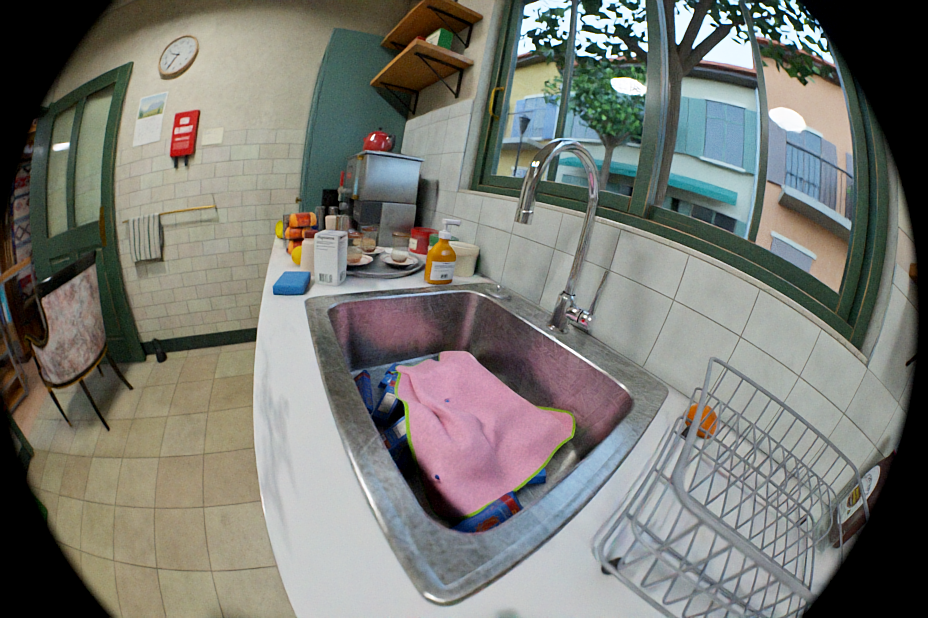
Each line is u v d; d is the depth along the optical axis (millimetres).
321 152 1029
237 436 941
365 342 561
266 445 193
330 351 349
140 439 589
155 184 787
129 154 546
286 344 343
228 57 686
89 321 436
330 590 98
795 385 171
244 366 1390
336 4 833
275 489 158
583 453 425
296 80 1050
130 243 761
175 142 748
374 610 92
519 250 691
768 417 211
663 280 396
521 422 448
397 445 345
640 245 425
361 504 172
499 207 730
